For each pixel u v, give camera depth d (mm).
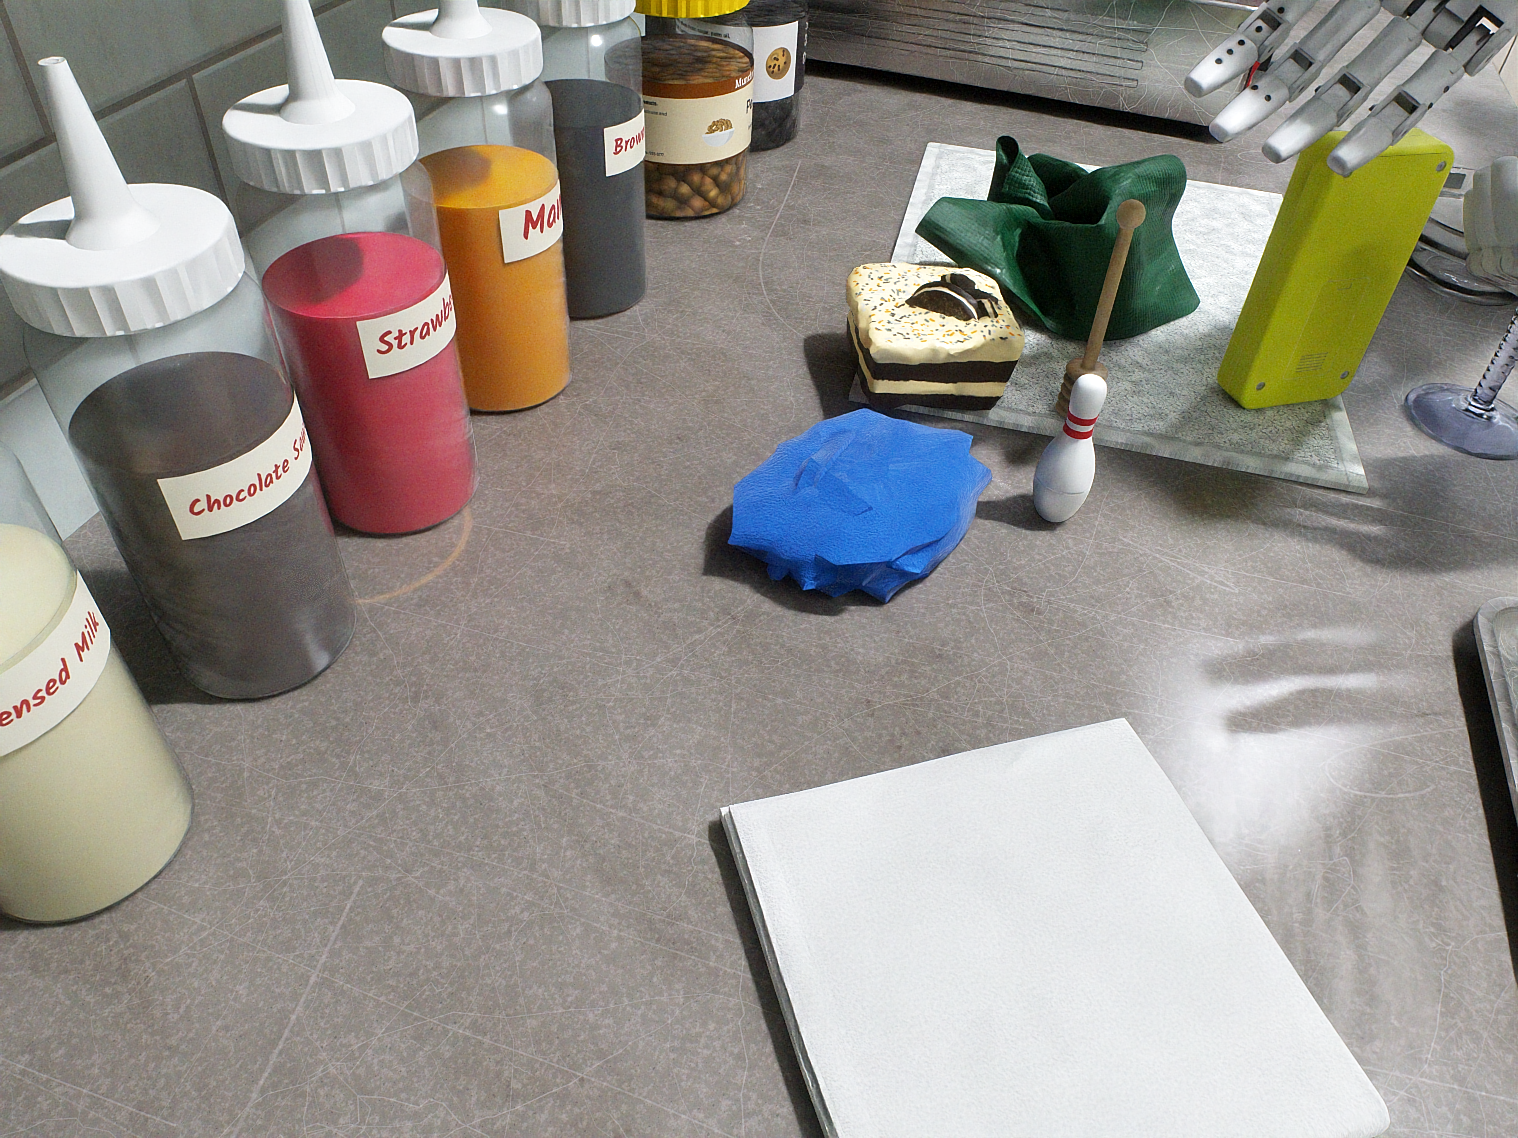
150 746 321
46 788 286
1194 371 569
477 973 318
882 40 837
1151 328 593
